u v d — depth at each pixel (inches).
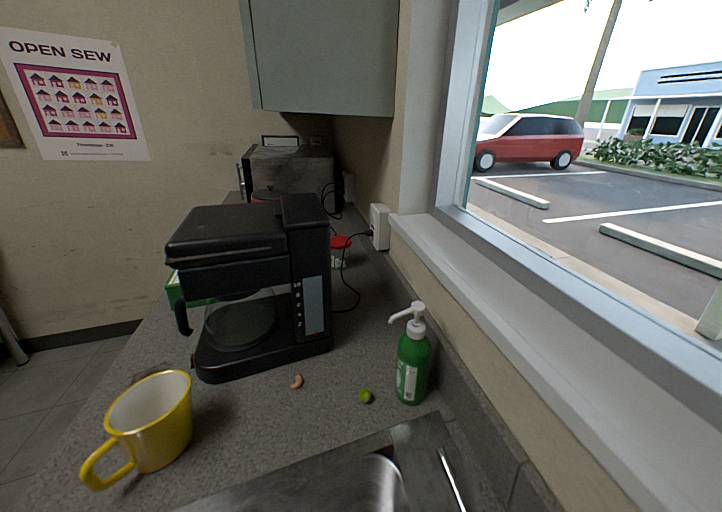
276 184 48.33
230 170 64.34
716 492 8.64
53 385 57.24
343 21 23.79
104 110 53.98
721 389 10.39
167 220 63.65
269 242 18.40
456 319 19.50
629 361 12.71
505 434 14.83
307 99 24.85
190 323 26.17
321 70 24.45
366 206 41.49
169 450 15.87
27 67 49.20
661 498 8.39
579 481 11.64
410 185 28.24
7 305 59.68
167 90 55.97
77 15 49.06
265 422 18.42
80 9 48.95
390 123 29.20
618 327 13.03
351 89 25.79
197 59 55.87
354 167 47.44
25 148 52.48
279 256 19.08
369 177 38.69
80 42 50.13
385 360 23.22
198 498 14.99
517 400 14.52
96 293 64.11
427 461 16.79
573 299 14.92
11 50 48.05
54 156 53.98
